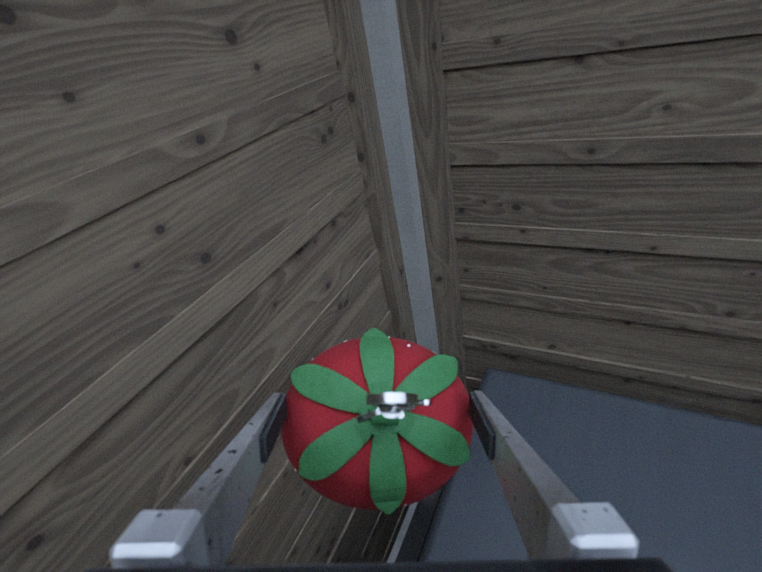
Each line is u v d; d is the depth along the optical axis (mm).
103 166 221
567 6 361
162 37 243
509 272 559
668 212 428
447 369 167
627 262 480
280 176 348
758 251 410
